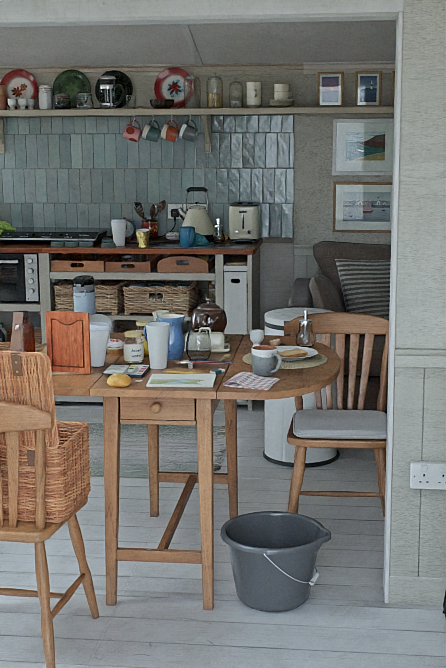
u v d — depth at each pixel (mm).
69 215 6366
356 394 5303
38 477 2927
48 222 6389
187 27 5494
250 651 3193
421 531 3447
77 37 5702
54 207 6366
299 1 3178
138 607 3489
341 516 4286
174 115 6184
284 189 6190
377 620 3387
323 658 3148
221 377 3467
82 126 6255
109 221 6345
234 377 3379
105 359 3748
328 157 6132
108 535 3470
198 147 6200
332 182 6157
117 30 5584
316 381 3412
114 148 6257
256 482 4701
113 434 3419
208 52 5884
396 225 3266
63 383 3403
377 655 3164
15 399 2949
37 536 2968
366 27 5456
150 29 5558
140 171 6266
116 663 3128
